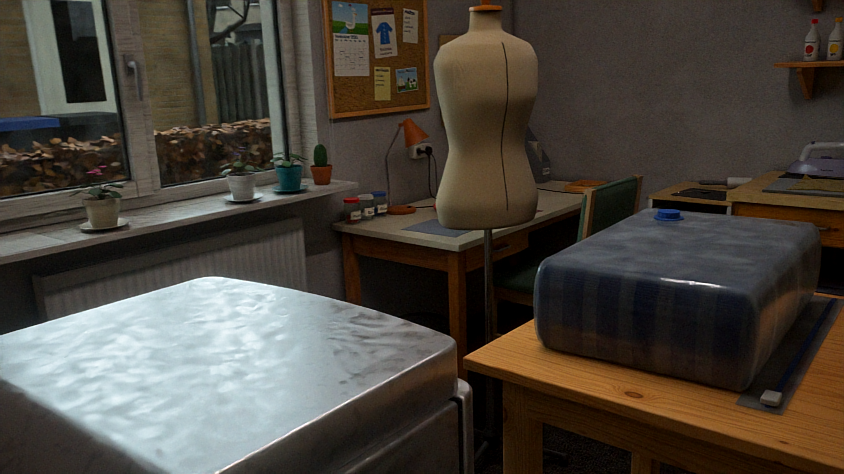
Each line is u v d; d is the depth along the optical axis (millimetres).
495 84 2185
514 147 2314
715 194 3214
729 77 3387
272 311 1401
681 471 2564
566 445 2752
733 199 2881
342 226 3127
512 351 1458
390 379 1088
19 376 1147
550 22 3900
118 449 922
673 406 1214
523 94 2236
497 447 2610
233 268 2686
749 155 3403
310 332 1286
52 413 1026
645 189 3758
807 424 1146
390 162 3420
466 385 1268
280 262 2861
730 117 3421
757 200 2825
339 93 3095
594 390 1279
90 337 1301
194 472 858
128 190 2523
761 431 1129
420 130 3237
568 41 3857
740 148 3422
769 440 1103
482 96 2185
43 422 1017
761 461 1152
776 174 3237
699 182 3380
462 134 2256
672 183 3662
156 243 2545
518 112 2258
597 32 3745
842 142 3045
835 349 1422
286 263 2885
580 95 3878
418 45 3443
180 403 1034
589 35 3776
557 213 3289
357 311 1385
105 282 2318
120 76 2457
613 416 1305
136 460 895
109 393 1075
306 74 3009
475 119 2222
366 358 1165
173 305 1458
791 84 3232
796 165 3160
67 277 2222
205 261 2594
